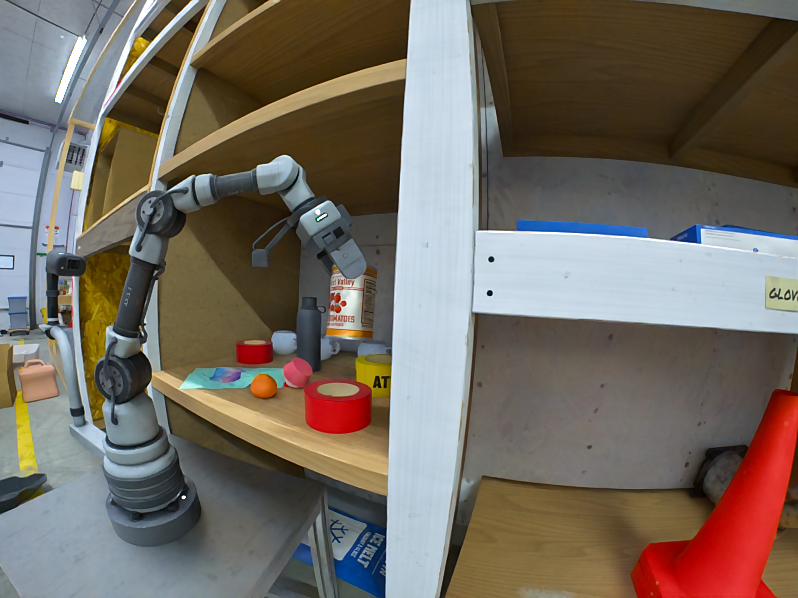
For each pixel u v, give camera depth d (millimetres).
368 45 629
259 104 866
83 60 1912
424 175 318
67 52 1863
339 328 409
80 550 204
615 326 788
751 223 568
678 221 688
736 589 198
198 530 347
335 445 419
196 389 565
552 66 489
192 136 660
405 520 344
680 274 223
